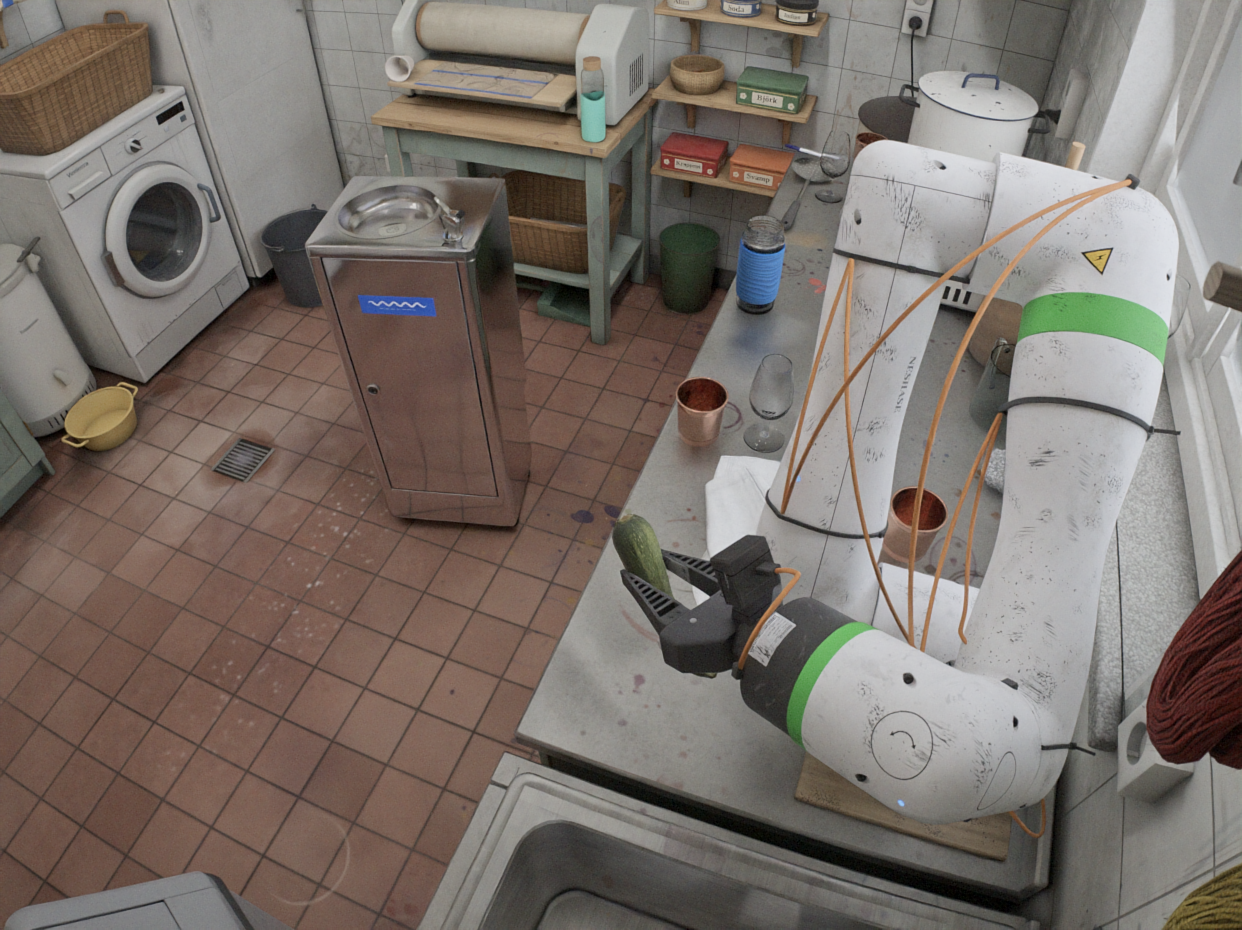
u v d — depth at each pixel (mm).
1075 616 563
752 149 2474
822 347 682
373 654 1936
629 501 1166
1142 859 597
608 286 2611
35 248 2263
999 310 1299
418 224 1686
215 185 2662
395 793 1698
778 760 901
